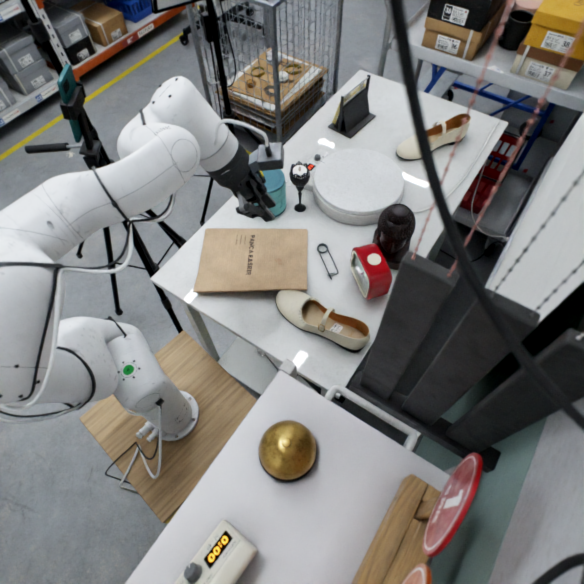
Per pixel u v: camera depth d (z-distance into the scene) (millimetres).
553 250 530
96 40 2742
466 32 1387
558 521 360
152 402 798
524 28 1412
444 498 434
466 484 387
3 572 1371
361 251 973
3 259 451
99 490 1494
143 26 2871
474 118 1371
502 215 1930
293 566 530
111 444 1004
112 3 2957
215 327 1827
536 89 1339
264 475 586
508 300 344
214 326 1830
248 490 577
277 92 1981
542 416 422
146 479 963
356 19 3145
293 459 554
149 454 992
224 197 2220
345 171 1172
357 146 1305
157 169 544
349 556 535
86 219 541
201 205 2193
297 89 2257
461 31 1393
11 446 1574
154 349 1776
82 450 1565
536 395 401
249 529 552
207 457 988
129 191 534
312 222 1148
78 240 552
